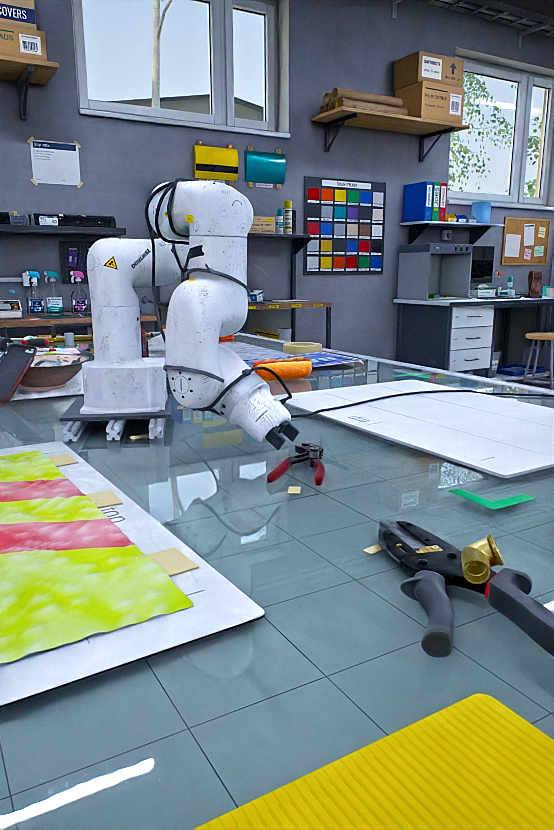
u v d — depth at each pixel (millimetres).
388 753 341
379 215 5444
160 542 609
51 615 477
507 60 5852
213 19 4568
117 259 1022
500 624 492
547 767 332
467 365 5397
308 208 5086
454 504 743
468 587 513
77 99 4100
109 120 4222
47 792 334
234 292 848
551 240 6609
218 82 4677
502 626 489
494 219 6145
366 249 5447
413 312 5574
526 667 438
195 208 827
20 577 536
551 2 5956
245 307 876
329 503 747
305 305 4611
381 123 5042
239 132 4673
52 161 4099
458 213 5902
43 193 4111
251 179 4783
